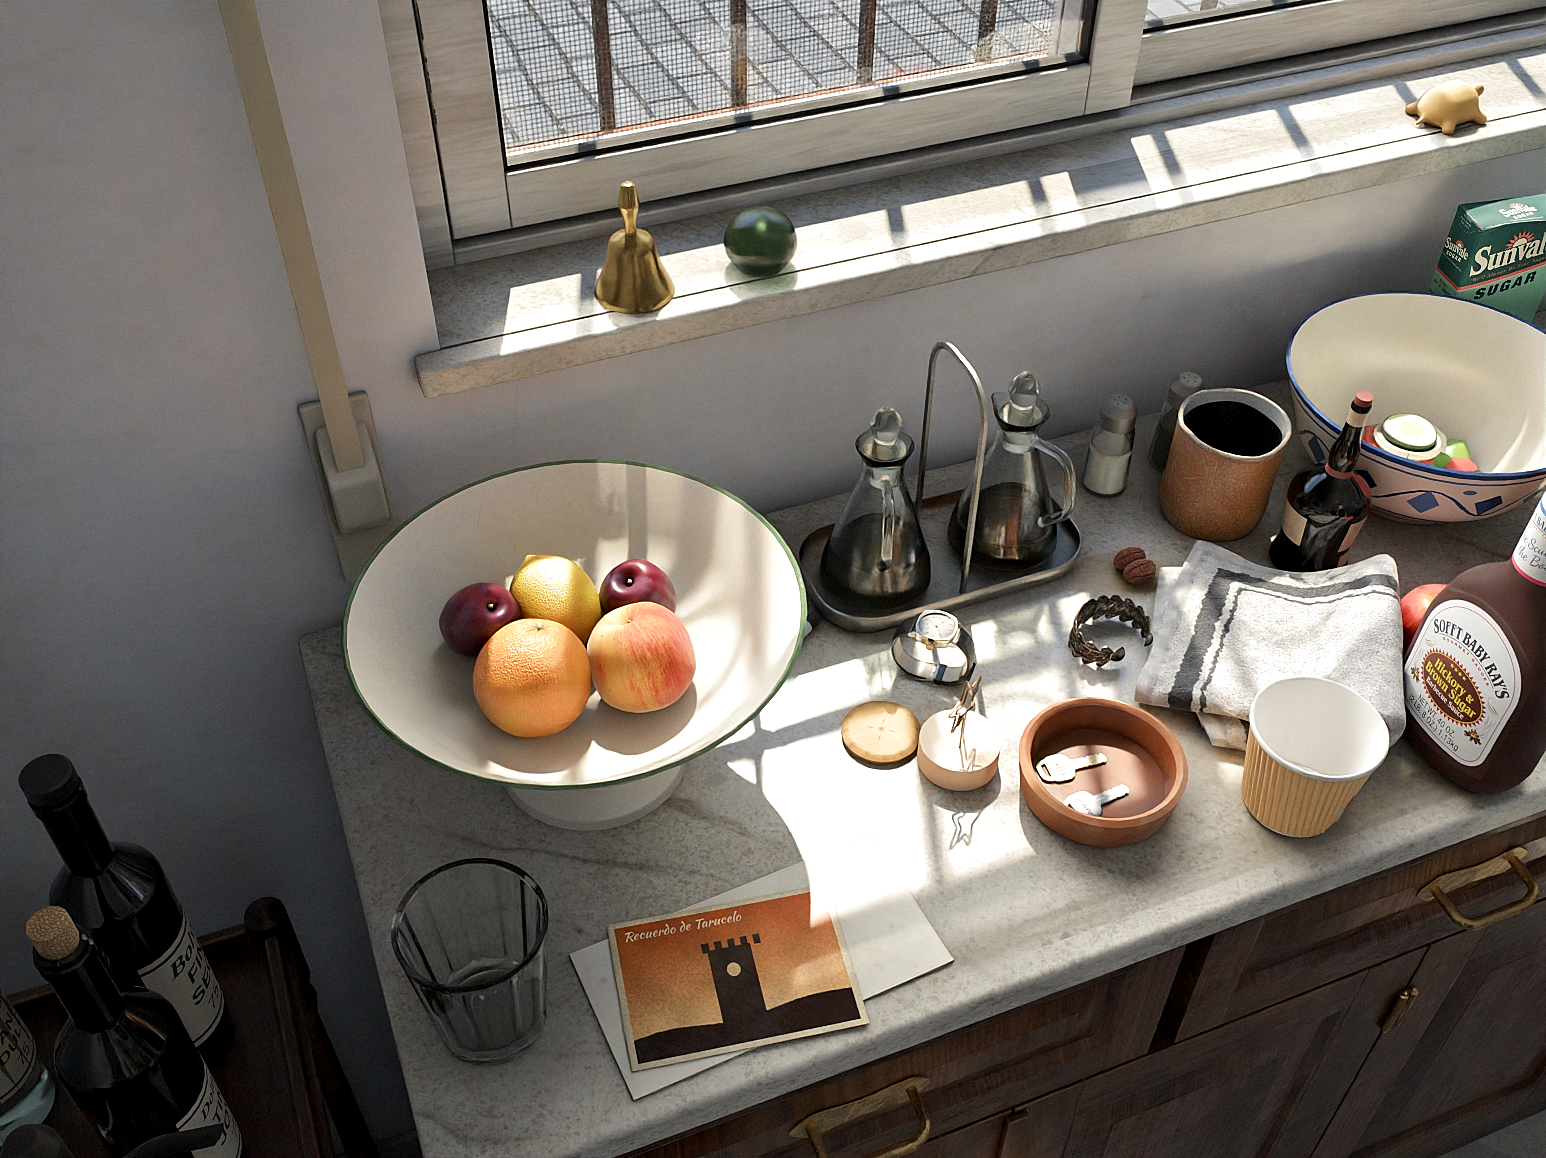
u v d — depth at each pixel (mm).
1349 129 1301
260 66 857
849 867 1018
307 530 1129
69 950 840
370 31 903
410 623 1020
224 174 928
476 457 1144
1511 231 1283
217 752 1244
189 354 998
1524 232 1287
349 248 991
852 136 1204
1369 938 1191
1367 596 1121
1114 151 1271
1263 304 1362
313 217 968
